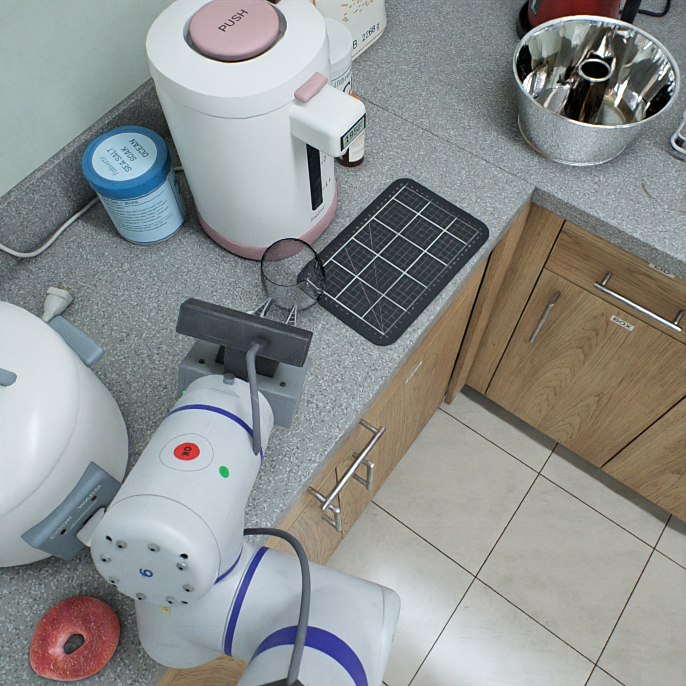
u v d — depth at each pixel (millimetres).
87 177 856
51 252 959
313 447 810
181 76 692
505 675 1489
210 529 477
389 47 1160
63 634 696
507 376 1551
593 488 1689
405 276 925
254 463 560
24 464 589
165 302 914
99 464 701
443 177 1014
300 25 721
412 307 900
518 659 1504
